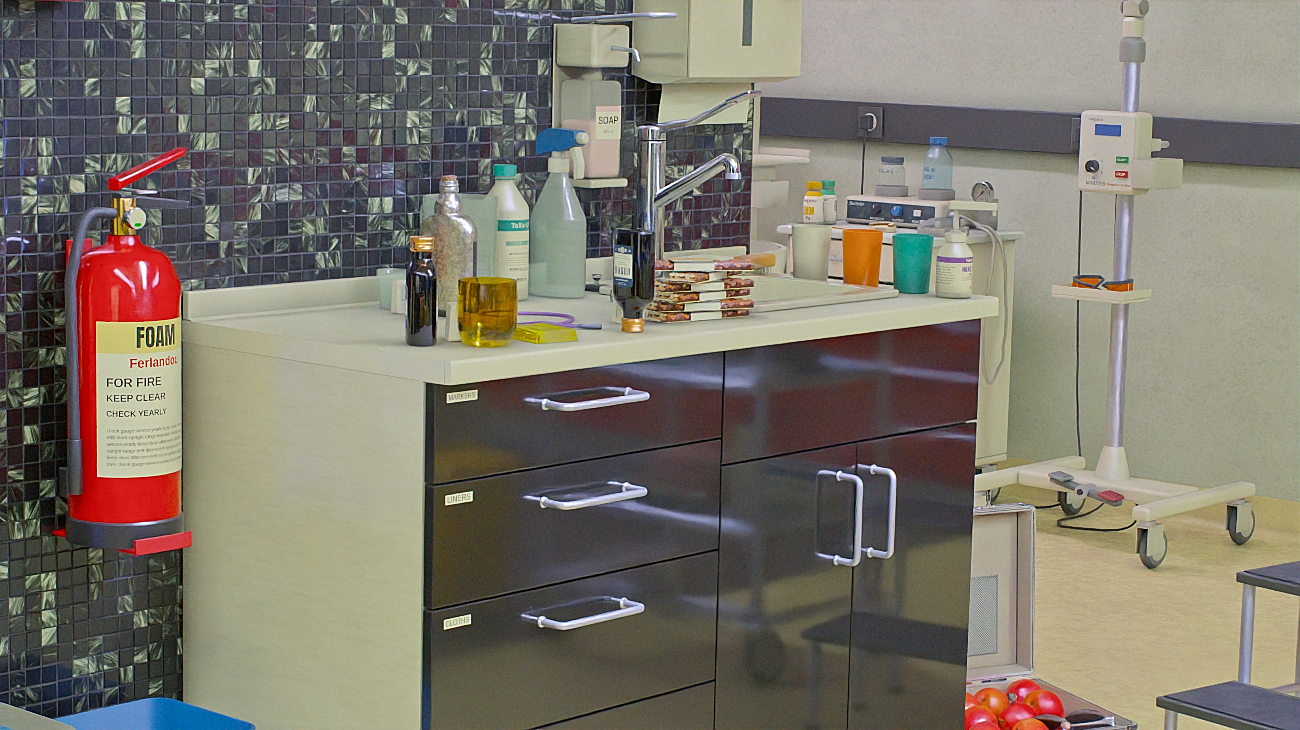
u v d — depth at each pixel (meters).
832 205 7.035
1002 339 6.982
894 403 3.995
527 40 4.036
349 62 3.770
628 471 3.556
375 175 3.831
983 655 4.924
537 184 4.084
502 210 3.876
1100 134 6.432
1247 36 6.645
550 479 3.443
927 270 4.141
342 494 3.401
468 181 3.973
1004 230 6.986
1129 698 5.095
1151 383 6.920
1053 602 5.913
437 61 3.899
